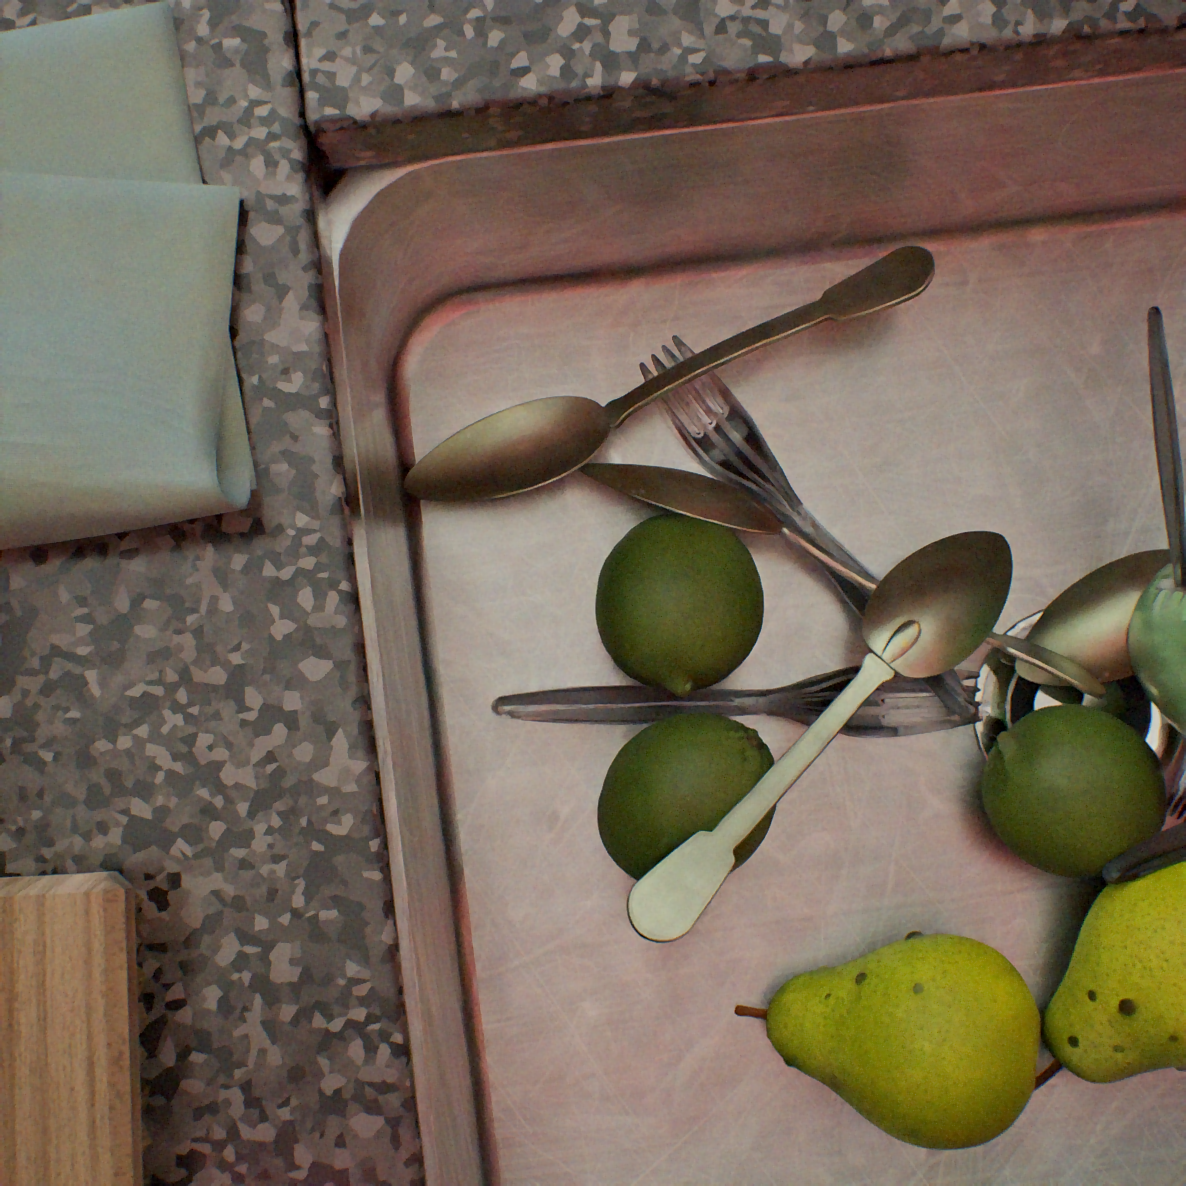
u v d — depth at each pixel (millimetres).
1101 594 746
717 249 753
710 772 689
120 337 545
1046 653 738
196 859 545
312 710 550
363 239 630
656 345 768
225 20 571
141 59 564
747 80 572
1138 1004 679
